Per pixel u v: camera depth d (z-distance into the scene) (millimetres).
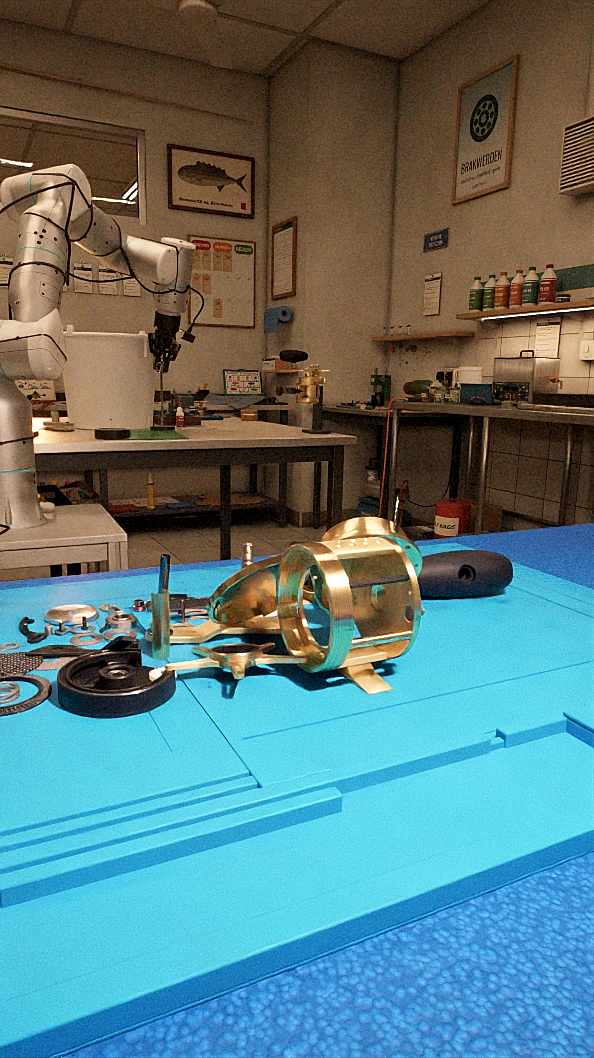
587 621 469
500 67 3465
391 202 4404
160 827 237
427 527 3667
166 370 2067
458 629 449
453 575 497
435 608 490
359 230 4346
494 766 291
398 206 4367
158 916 206
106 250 1772
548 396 2964
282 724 321
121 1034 171
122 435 1782
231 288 4656
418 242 4212
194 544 4063
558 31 3152
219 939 189
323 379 2047
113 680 340
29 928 200
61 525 1485
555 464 3376
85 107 4063
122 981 175
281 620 390
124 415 2093
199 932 200
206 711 332
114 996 171
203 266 4542
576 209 3146
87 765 283
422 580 495
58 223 1448
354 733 314
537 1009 180
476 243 3755
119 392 2067
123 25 3858
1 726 313
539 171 3322
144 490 4687
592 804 254
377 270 4458
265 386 4919
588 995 185
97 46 4025
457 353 3968
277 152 4465
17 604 479
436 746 292
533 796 270
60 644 410
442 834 246
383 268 4474
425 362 4243
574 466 3272
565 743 310
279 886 219
